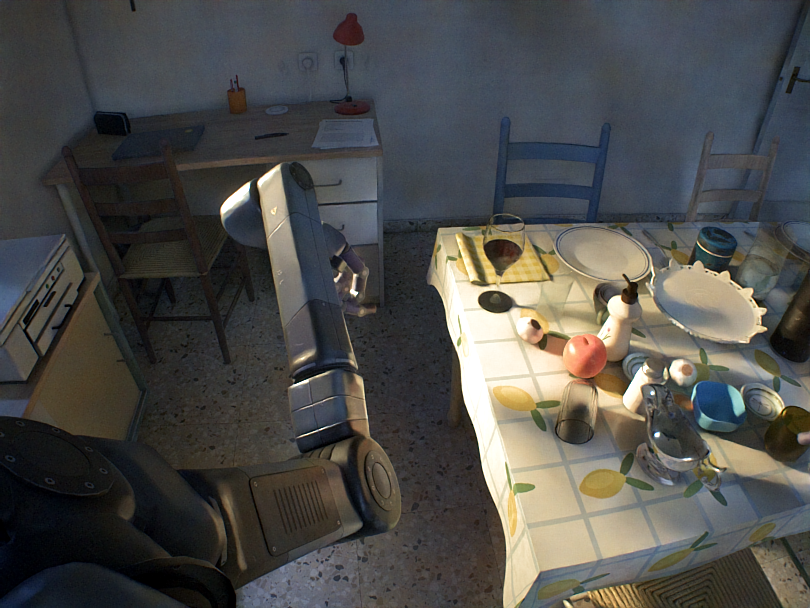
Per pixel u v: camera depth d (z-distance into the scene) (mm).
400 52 2135
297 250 623
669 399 780
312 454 508
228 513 289
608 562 686
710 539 715
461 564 1379
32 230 1592
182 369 1918
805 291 918
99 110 2052
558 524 719
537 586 691
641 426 863
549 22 2121
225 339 1900
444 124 2389
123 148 1747
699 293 1077
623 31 2177
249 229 706
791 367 980
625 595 902
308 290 601
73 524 164
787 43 2273
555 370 968
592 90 2360
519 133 2469
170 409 1761
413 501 1540
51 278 1160
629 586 913
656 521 717
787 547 1242
